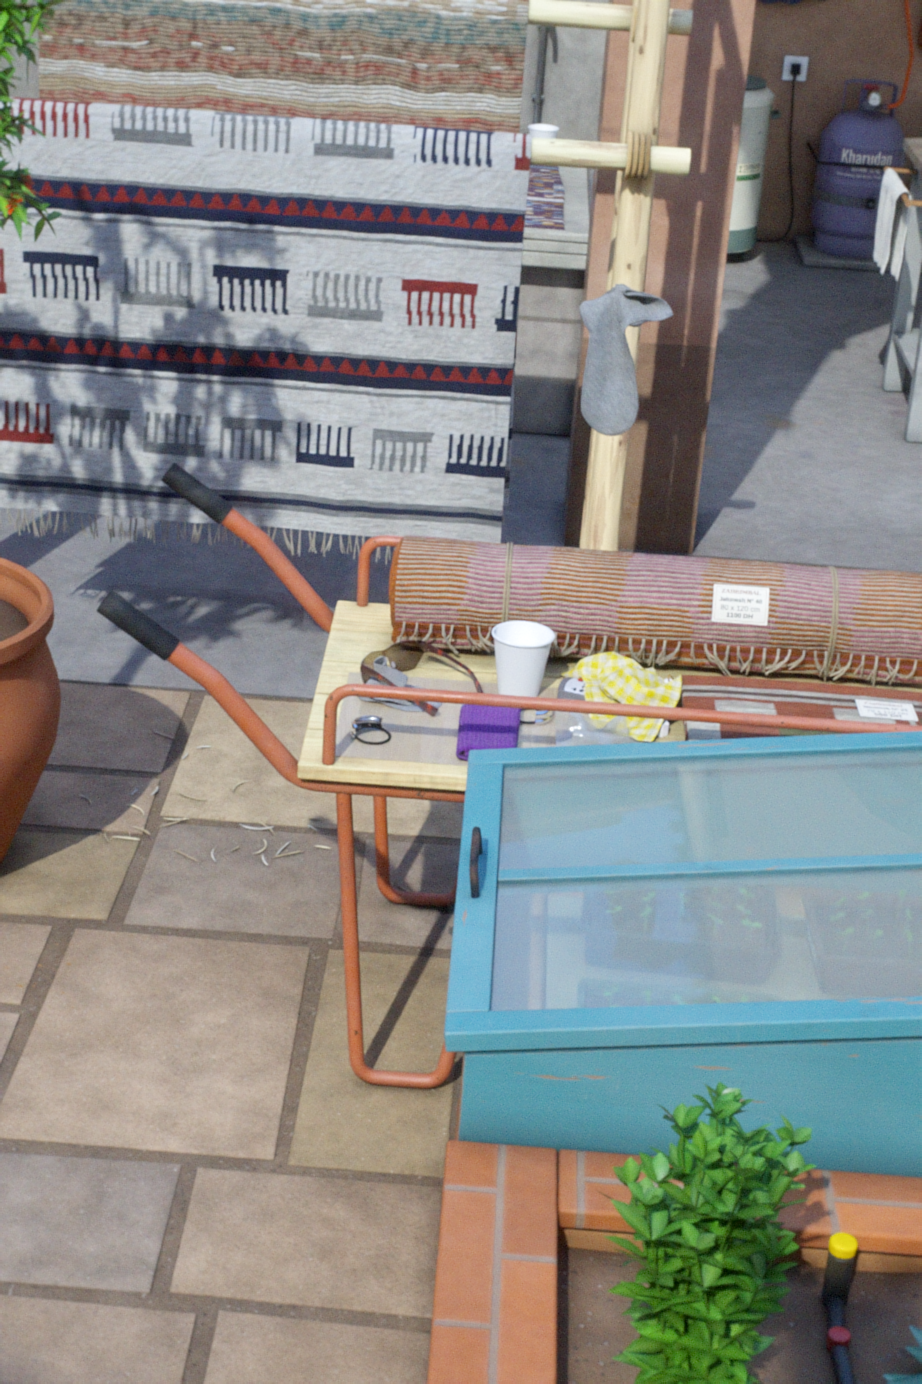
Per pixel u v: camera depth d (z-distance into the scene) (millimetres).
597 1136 2303
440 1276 2112
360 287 4232
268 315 4266
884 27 7966
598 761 2805
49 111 4133
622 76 4851
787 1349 2128
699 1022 2246
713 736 3049
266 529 5261
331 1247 2917
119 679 4456
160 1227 2932
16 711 3511
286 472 4391
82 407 4356
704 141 4899
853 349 7002
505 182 4143
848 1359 2099
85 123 4134
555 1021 2266
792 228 8270
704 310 5051
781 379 6653
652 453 5193
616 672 3210
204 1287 2831
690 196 4948
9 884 3706
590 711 2969
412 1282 2864
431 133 4125
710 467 5875
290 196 4172
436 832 3962
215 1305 2807
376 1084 3245
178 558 5061
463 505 4403
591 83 8090
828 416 6348
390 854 3879
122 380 4326
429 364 4288
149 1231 2923
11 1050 3282
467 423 4334
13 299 4274
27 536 5125
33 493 4430
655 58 4099
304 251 4212
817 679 3378
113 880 3738
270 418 4349
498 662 3229
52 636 4626
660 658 3336
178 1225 2944
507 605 3303
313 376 4308
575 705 2968
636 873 2533
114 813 3950
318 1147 3111
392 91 4417
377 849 3680
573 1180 2258
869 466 5965
